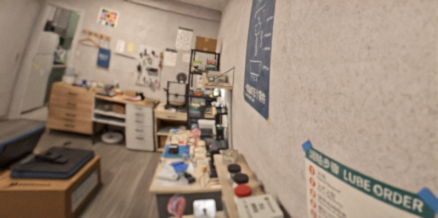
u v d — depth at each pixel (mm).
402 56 221
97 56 1426
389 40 244
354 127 247
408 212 127
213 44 2026
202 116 1657
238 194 331
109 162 725
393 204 147
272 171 419
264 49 645
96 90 1182
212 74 1232
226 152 622
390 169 177
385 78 232
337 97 294
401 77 214
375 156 201
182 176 617
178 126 2039
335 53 327
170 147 893
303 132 345
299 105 381
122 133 1332
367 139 222
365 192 185
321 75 344
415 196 134
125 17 1996
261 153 508
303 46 423
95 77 1324
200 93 1761
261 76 619
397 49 230
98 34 1540
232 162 579
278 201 355
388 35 247
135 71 1899
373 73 250
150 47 2209
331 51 338
